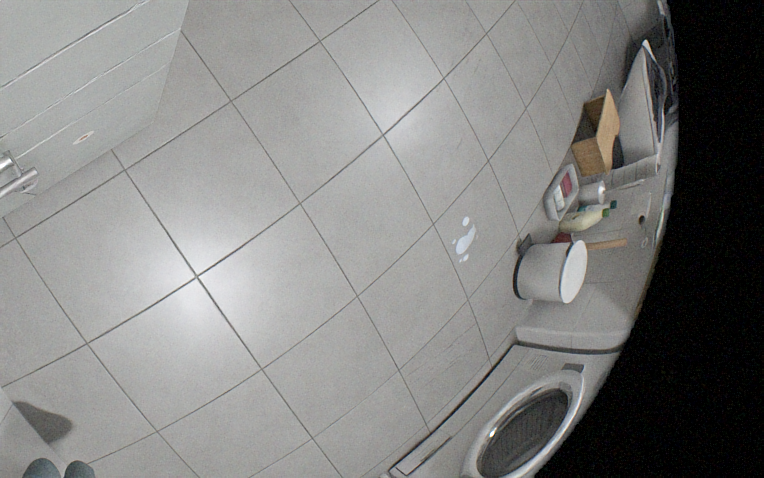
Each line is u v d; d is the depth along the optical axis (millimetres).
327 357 979
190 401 956
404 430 913
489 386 869
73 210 1054
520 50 1173
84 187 1066
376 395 948
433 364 961
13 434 826
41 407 946
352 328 995
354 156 1090
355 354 978
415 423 916
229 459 915
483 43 1171
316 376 968
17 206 958
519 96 1137
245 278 1025
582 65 1178
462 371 948
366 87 1129
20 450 792
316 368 973
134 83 595
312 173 1080
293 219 1056
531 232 1039
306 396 955
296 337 992
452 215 1056
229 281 1024
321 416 940
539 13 1213
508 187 1072
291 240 1045
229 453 920
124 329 997
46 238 1039
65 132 612
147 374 972
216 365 978
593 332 521
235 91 1120
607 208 792
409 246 1039
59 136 612
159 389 964
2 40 283
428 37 1166
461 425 811
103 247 1038
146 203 1061
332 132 1102
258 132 1099
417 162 1088
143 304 1010
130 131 941
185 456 919
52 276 1021
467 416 828
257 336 994
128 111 739
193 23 1155
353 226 1052
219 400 957
